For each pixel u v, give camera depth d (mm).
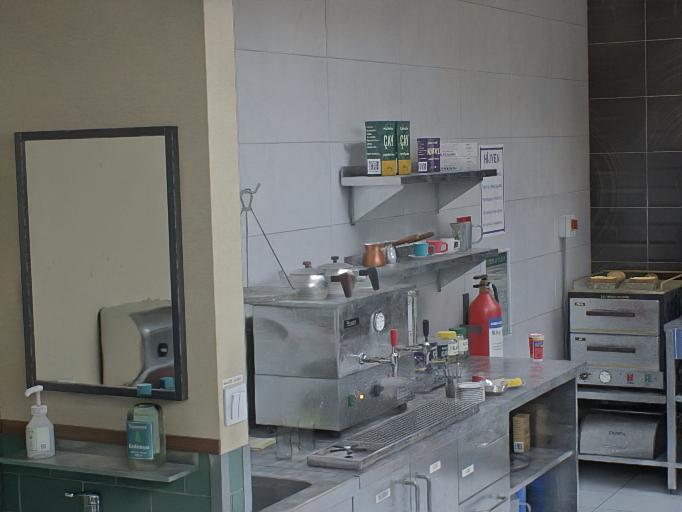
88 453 3175
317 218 4705
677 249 7228
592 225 7443
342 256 4873
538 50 6673
